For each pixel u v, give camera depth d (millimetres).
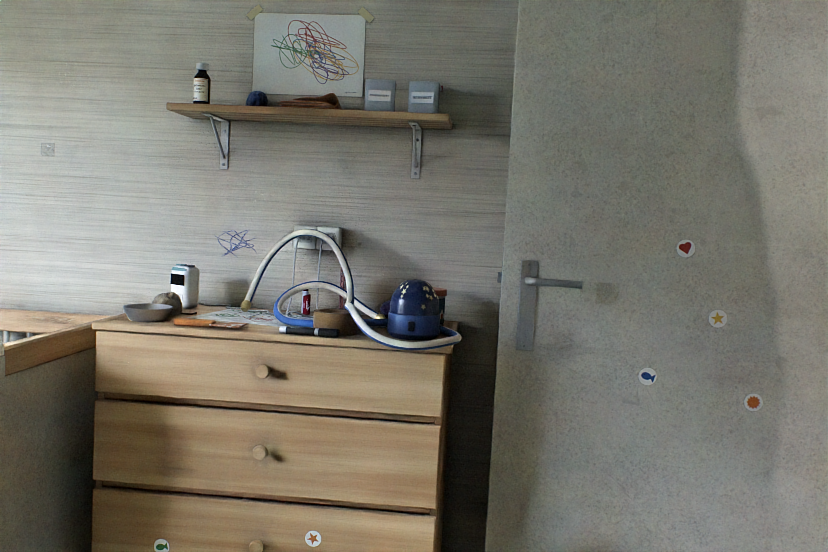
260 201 2102
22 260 2178
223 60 2083
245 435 1692
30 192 2161
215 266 2127
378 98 1929
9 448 1580
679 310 1723
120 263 2152
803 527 1723
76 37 2116
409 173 2059
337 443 1674
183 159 2113
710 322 1715
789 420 1710
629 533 1773
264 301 2122
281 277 2112
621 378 1750
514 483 1799
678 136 1696
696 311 1718
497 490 1805
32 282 2180
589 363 1757
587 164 1726
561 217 1741
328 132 2071
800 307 1690
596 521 1781
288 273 2110
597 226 1733
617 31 1697
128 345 1702
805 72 1654
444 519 2120
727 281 1705
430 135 2046
